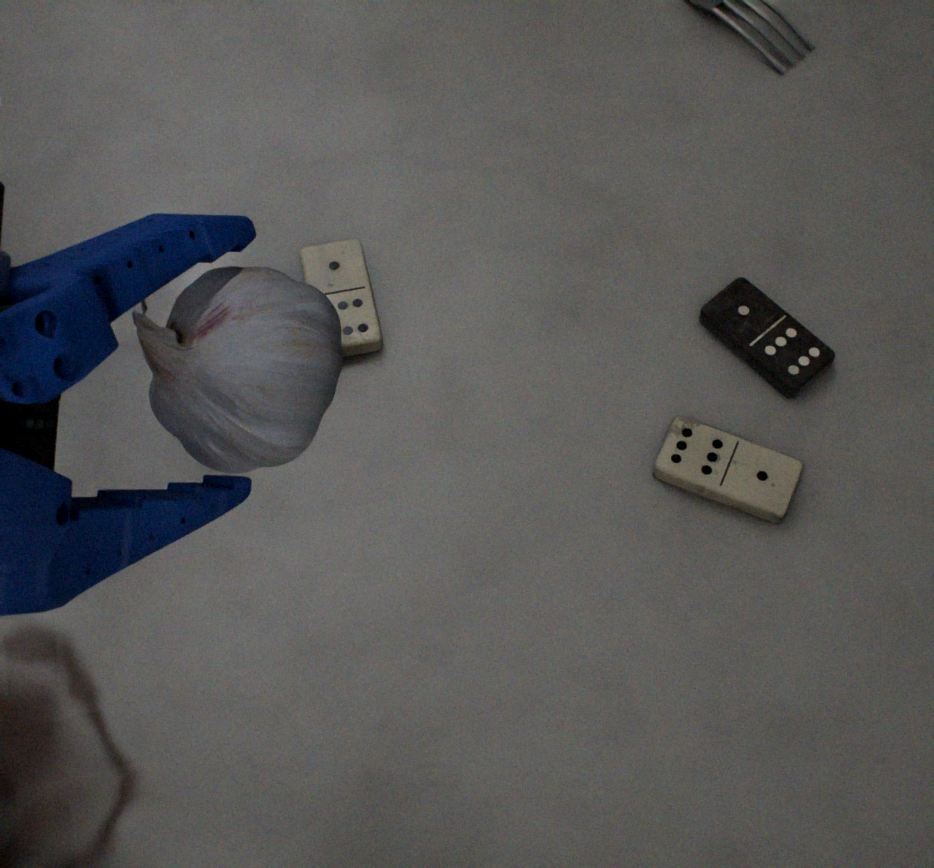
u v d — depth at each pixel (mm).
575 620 514
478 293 580
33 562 324
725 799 484
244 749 491
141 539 356
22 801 482
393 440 548
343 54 640
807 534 530
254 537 528
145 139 616
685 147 616
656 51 642
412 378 561
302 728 495
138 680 502
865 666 506
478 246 591
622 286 582
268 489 538
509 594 518
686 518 533
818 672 505
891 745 493
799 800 484
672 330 572
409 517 533
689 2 656
